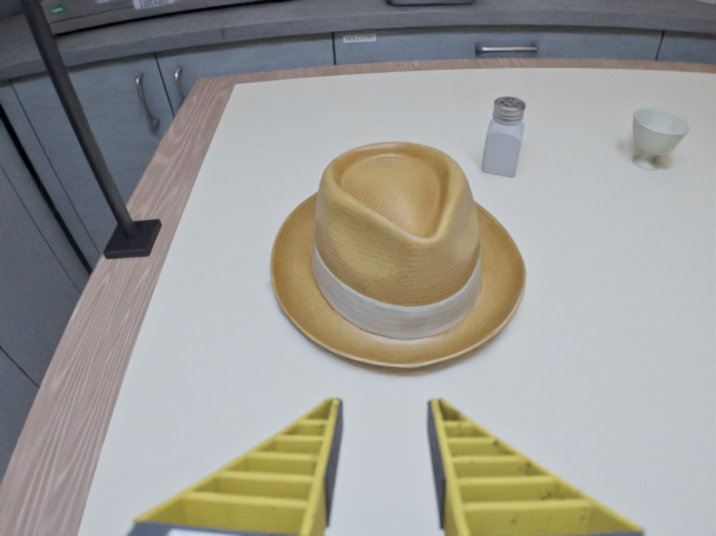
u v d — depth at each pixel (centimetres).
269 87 86.4
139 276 52.7
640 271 47.6
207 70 100.5
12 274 109.9
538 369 40.4
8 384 105.2
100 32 101.7
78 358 44.8
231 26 91.9
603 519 8.6
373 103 78.4
